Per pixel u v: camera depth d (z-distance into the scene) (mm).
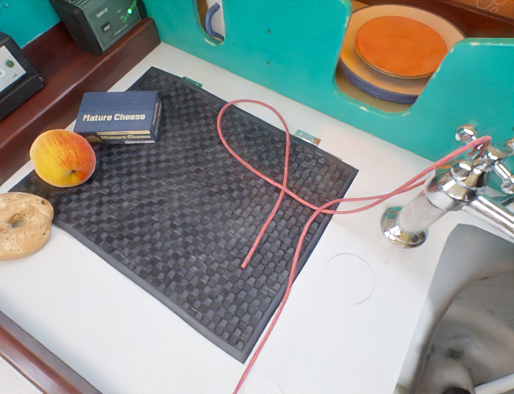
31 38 424
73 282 360
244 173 424
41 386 285
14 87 404
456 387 441
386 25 491
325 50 387
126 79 507
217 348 330
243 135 453
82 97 460
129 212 397
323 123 469
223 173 424
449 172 278
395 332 339
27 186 413
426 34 480
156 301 351
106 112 430
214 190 412
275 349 330
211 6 445
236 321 339
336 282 362
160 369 321
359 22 502
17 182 419
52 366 298
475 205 276
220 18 467
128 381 316
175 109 474
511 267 371
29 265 369
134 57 509
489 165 246
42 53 447
